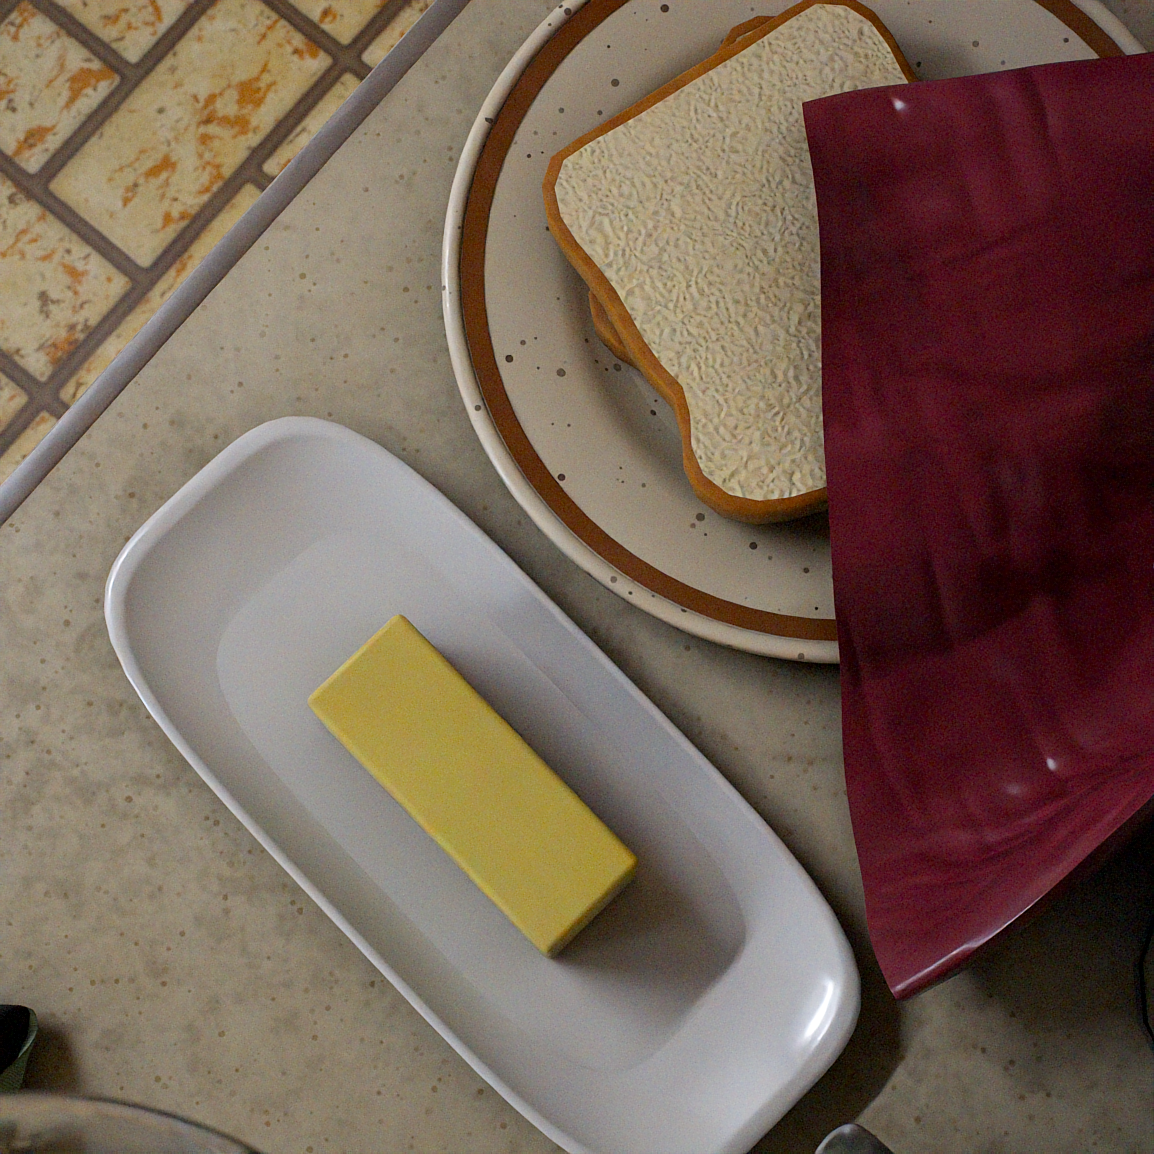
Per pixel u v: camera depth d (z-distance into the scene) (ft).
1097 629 1.999
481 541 2.020
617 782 2.007
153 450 2.083
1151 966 1.892
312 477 2.044
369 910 1.975
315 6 5.371
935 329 1.943
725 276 1.983
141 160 5.304
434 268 2.113
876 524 1.939
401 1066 1.982
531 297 2.050
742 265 1.984
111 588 2.014
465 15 2.158
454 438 2.084
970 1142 1.969
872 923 1.925
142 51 5.353
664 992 1.973
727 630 1.983
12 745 2.034
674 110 2.010
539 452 2.019
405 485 2.034
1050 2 2.092
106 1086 1.980
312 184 2.128
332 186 2.128
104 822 2.022
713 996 1.973
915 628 1.965
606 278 1.986
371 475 2.040
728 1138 1.927
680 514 2.014
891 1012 1.989
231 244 2.116
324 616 2.034
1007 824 1.969
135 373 2.095
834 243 1.916
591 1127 1.937
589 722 2.016
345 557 2.044
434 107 2.142
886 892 1.955
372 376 2.095
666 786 2.001
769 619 1.989
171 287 5.248
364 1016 1.990
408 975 1.957
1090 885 2.008
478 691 2.022
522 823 1.895
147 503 2.074
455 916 1.986
